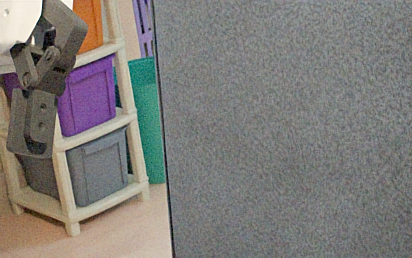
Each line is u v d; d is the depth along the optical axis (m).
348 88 0.969
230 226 1.136
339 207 1.016
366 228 0.996
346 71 0.966
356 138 0.977
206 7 1.080
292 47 1.007
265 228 1.101
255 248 1.116
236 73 1.072
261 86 1.052
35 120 0.712
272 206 1.087
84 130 2.681
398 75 0.928
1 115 2.780
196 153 1.152
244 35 1.052
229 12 1.058
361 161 0.980
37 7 0.722
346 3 0.951
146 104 2.836
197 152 1.150
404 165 0.947
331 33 0.968
